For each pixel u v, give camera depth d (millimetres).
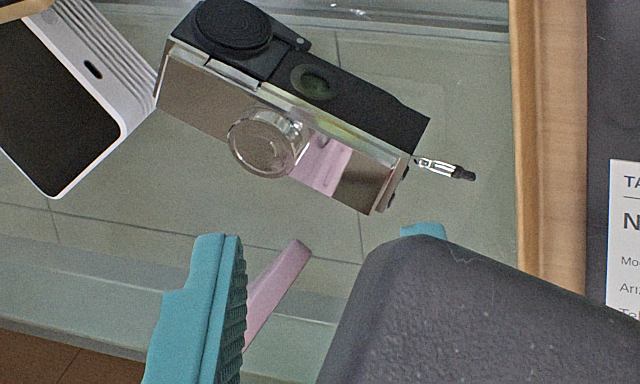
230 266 271
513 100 362
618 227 381
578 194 394
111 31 443
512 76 358
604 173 373
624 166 367
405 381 88
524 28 355
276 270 441
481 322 88
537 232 408
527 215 391
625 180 370
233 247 280
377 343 88
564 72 370
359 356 89
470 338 88
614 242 385
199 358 232
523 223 388
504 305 89
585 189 392
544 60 371
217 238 284
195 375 226
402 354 88
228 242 283
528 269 404
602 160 370
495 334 88
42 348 2174
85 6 438
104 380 2082
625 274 391
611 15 341
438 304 88
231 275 267
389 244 97
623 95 354
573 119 379
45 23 421
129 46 444
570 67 368
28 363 2148
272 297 433
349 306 104
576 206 397
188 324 244
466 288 89
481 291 89
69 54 422
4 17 376
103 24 440
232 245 281
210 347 237
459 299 88
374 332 89
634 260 386
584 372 89
